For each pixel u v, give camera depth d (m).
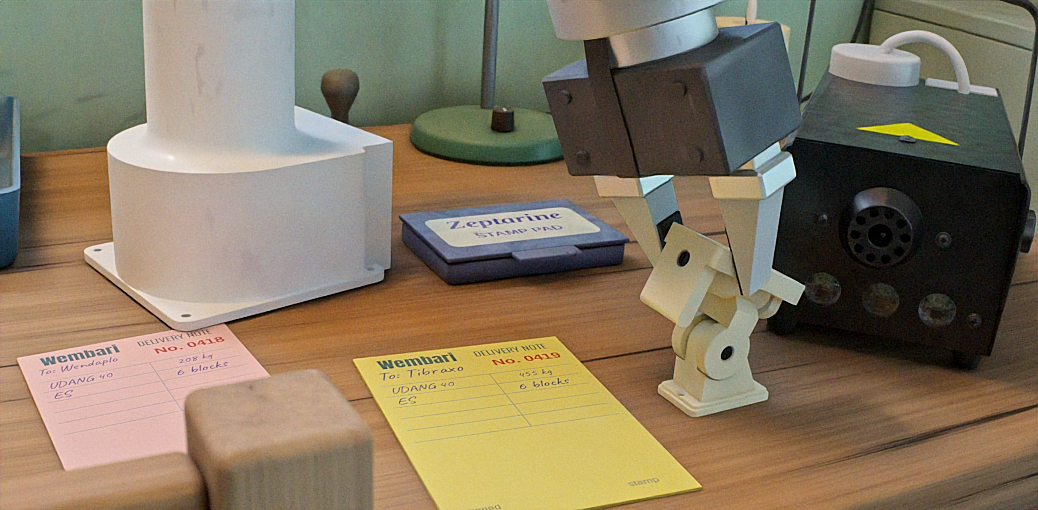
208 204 0.552
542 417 0.489
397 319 0.583
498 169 0.850
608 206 0.778
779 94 0.443
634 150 0.453
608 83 0.445
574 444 0.469
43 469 0.428
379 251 0.635
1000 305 0.527
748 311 0.495
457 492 0.430
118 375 0.503
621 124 0.450
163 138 0.569
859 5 1.148
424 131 0.881
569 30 0.436
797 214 0.553
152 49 0.557
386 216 0.630
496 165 0.857
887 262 0.534
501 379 0.521
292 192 0.570
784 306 0.572
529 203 0.720
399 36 0.951
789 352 0.568
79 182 0.774
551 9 0.444
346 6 0.922
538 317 0.594
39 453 0.438
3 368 0.505
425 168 0.843
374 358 0.535
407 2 0.943
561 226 0.681
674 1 0.413
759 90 0.434
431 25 0.959
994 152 0.541
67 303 0.579
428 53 0.968
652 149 0.445
